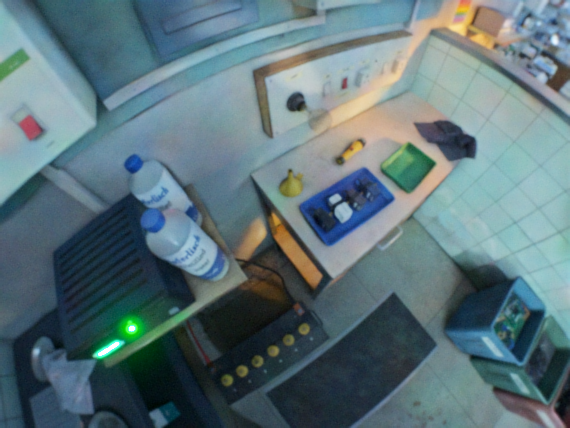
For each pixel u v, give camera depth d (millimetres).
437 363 1029
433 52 739
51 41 153
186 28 229
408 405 936
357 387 1025
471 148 728
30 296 430
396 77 718
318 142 788
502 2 774
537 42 1726
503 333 757
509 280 938
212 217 790
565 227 561
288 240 1168
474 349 900
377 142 777
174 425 697
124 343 367
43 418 336
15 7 92
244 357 785
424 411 903
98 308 321
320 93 570
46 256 407
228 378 730
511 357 650
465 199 1023
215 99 457
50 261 424
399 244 1417
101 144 354
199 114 461
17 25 94
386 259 1376
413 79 904
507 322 773
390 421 905
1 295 349
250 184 788
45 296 475
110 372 432
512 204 772
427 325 1149
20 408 335
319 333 817
